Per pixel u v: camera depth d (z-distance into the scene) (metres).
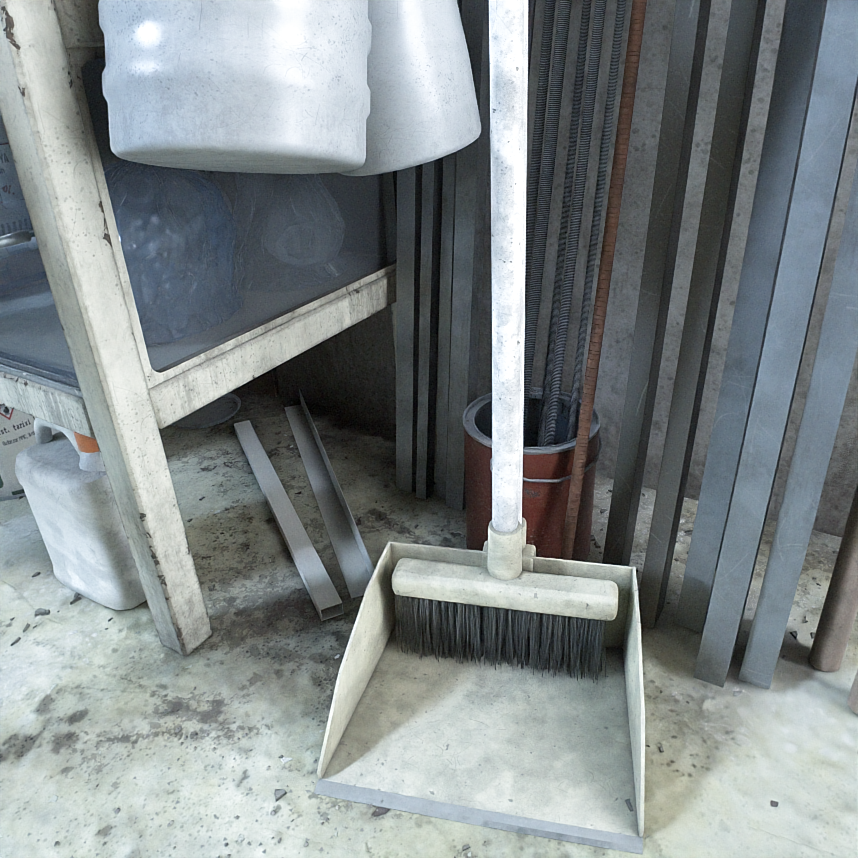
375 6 0.540
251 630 0.730
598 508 0.894
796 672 0.647
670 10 0.678
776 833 0.513
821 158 0.484
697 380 0.609
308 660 0.690
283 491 0.932
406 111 0.582
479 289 0.809
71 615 0.759
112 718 0.635
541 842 0.519
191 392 0.633
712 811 0.532
